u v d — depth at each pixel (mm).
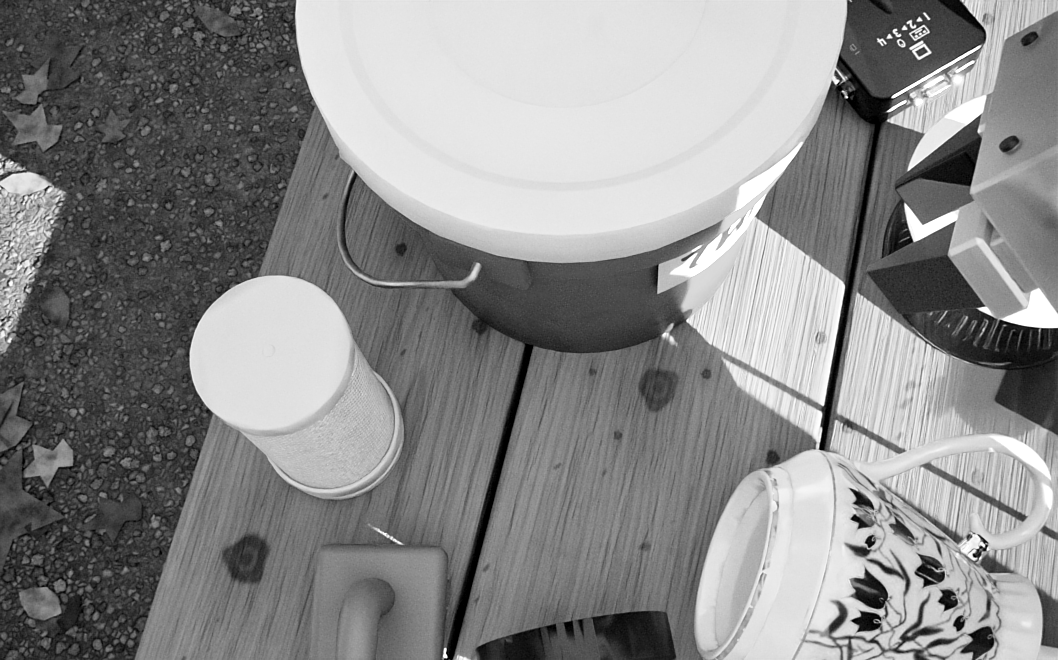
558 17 497
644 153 475
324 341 524
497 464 654
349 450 581
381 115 486
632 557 621
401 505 639
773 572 510
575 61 490
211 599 631
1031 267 382
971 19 670
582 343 638
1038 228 374
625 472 635
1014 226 376
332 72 494
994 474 619
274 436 531
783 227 671
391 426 623
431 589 582
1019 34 444
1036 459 554
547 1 500
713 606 580
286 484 648
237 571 635
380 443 611
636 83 485
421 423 652
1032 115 385
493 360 660
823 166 680
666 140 476
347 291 679
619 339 637
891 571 509
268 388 520
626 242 472
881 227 666
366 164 480
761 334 652
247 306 532
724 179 465
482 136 483
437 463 645
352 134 484
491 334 665
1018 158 369
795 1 488
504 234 468
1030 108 390
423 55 497
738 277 664
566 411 648
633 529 625
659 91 483
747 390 643
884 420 633
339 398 526
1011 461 620
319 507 642
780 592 507
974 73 691
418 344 666
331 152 708
